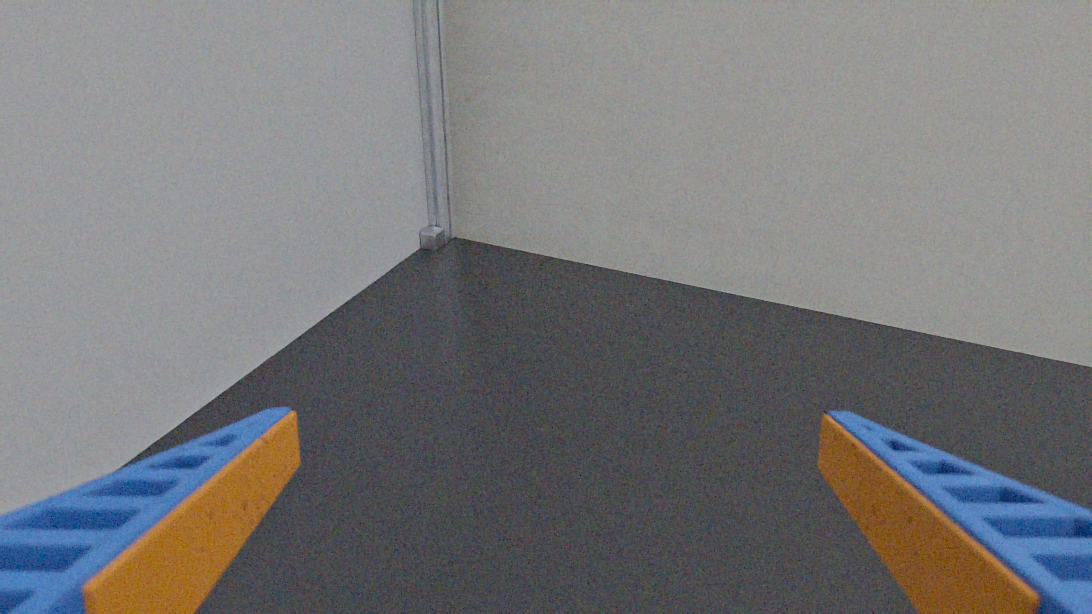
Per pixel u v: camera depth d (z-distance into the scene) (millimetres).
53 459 598
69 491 95
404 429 718
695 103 980
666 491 650
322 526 606
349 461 676
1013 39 802
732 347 861
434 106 991
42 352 569
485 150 1153
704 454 695
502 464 677
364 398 760
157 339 670
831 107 911
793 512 631
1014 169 860
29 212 537
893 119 889
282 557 578
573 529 609
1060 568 80
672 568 576
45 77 527
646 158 1046
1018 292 921
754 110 952
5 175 516
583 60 1017
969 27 813
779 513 630
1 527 86
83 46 548
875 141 909
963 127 861
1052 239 877
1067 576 80
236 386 773
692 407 758
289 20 738
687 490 652
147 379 669
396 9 902
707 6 917
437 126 1004
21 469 574
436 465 674
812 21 876
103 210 592
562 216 1151
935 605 91
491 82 1093
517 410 748
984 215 896
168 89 624
